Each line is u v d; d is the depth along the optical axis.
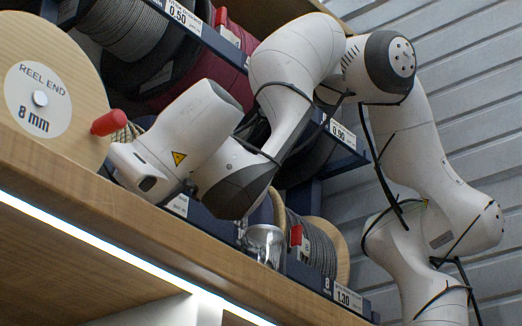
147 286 1.021
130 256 0.943
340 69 1.537
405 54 1.508
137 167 1.148
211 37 1.735
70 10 1.703
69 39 1.081
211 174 1.278
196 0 1.897
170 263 0.966
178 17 1.676
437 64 2.089
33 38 1.039
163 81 1.844
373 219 1.690
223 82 1.875
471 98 1.974
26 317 1.124
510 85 1.919
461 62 2.039
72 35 1.978
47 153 0.854
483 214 1.585
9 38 1.012
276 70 1.412
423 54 2.129
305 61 1.431
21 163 0.827
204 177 1.281
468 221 1.589
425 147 1.608
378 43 1.500
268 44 1.439
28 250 0.961
